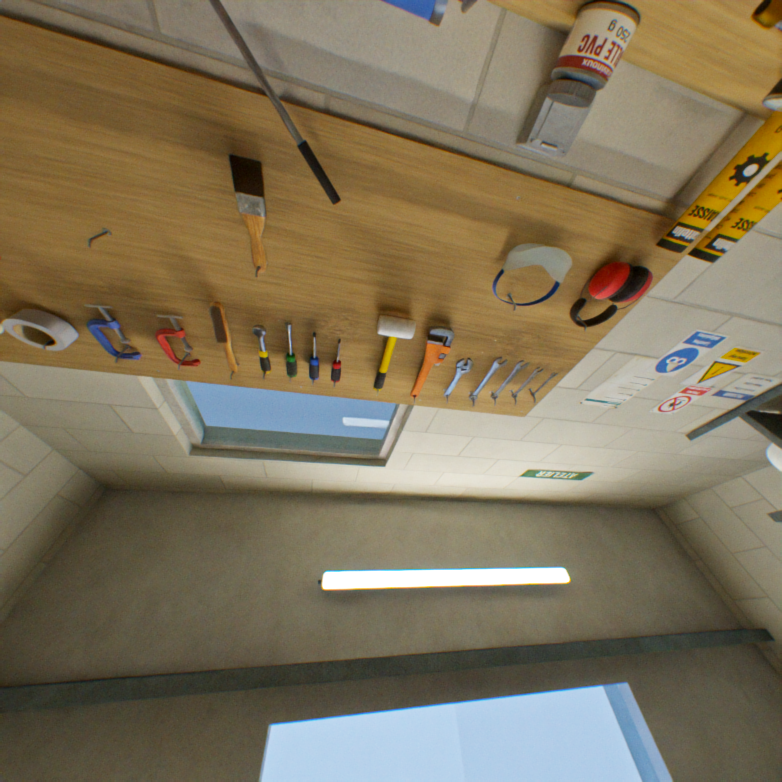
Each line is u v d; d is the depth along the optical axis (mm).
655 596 1805
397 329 736
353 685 1222
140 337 793
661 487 1975
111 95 444
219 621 1278
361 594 1470
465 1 348
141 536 1447
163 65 423
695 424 1338
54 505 1286
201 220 580
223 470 1474
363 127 485
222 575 1402
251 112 465
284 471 1515
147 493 1601
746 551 1814
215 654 1200
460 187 558
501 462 1554
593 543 1989
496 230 621
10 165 502
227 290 699
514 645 1453
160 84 437
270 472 1517
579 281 724
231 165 483
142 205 556
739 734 1386
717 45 352
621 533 2103
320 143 498
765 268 742
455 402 1089
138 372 894
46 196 538
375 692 1221
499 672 1360
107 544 1393
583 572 1818
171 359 810
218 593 1348
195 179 529
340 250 639
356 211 581
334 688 1203
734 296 804
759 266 737
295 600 1392
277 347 843
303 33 419
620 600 1738
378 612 1430
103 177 520
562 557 1862
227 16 336
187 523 1535
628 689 1431
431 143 520
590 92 387
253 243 585
